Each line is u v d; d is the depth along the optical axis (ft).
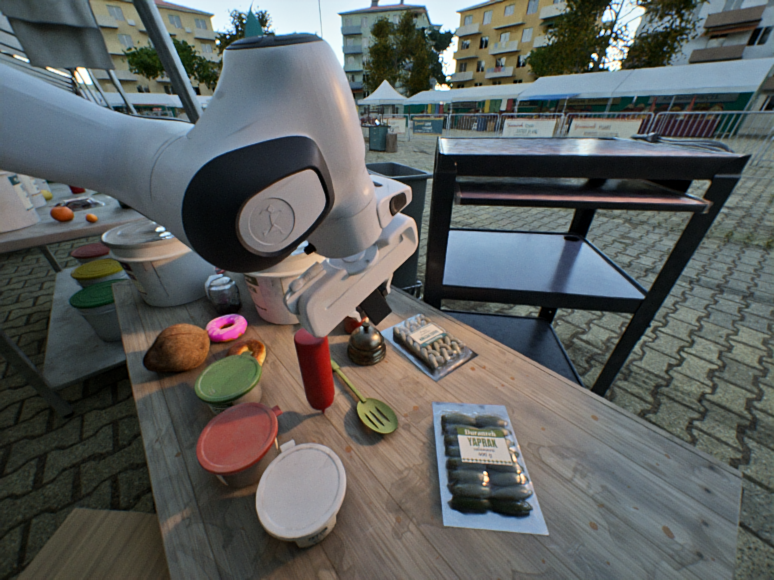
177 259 2.857
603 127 27.586
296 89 0.621
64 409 4.162
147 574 1.439
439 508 1.479
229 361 2.041
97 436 3.994
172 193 0.582
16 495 3.391
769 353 5.226
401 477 1.607
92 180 0.710
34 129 0.597
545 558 1.309
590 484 1.567
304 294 1.062
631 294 2.870
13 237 3.216
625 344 3.017
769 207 12.922
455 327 2.722
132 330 2.734
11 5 3.107
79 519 1.639
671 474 1.605
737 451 3.737
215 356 2.428
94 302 4.376
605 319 6.113
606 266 3.388
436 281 2.984
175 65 3.533
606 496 1.517
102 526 1.609
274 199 0.628
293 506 1.282
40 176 0.648
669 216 11.989
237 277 3.605
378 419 1.909
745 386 4.601
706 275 7.695
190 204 0.564
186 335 2.164
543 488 1.552
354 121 0.759
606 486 1.558
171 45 3.451
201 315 2.928
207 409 1.991
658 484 1.563
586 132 28.644
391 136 31.467
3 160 0.586
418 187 4.945
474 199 2.381
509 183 2.814
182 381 2.203
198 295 3.168
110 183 0.737
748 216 11.879
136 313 2.969
